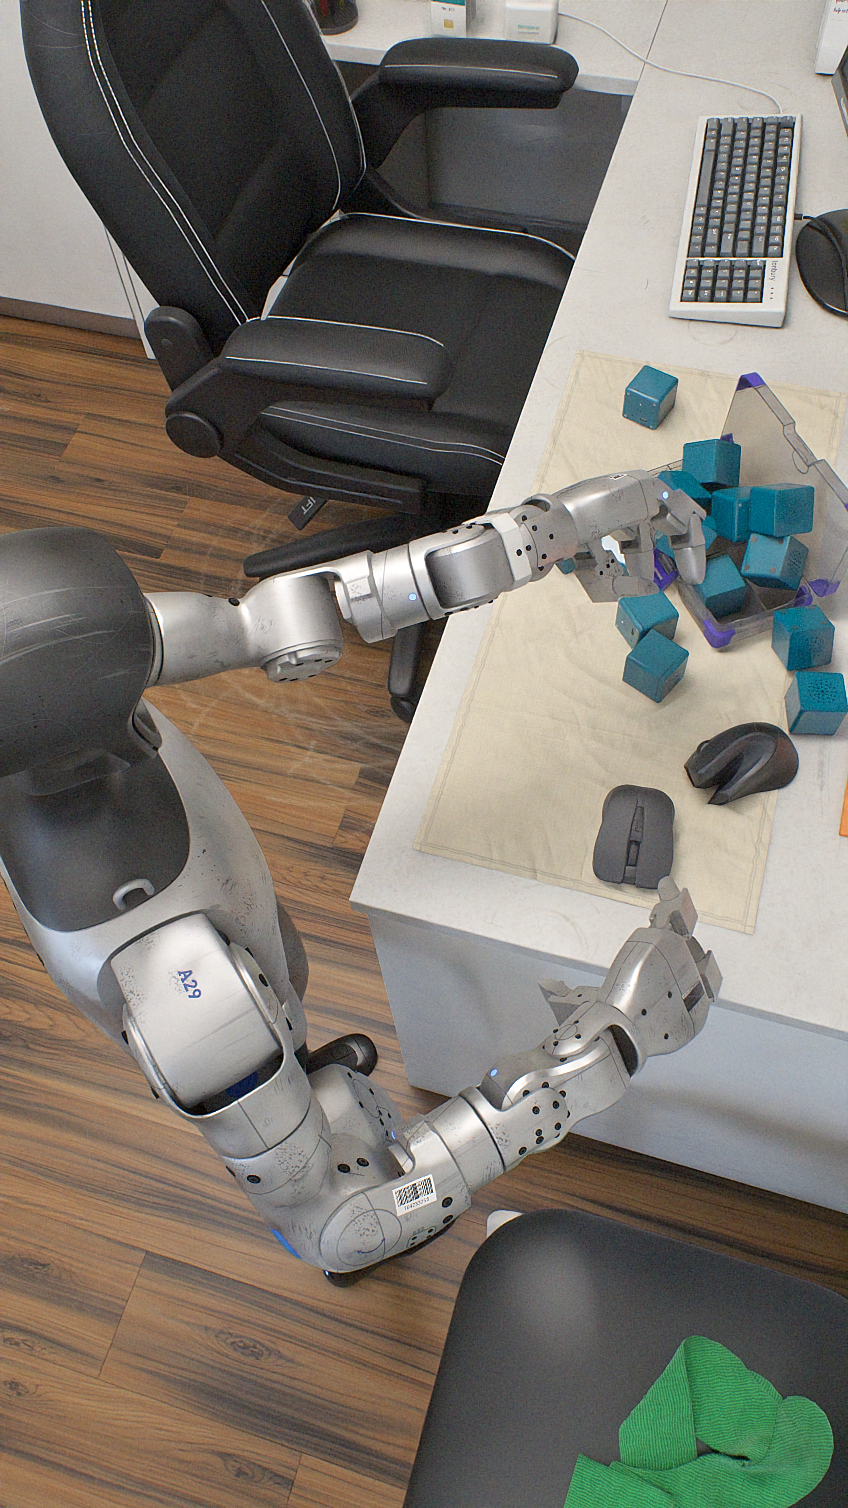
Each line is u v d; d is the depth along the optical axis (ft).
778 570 3.795
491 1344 3.687
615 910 3.496
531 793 3.703
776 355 4.615
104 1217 5.409
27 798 2.079
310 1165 2.271
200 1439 4.948
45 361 8.303
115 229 4.590
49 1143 5.589
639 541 3.257
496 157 8.010
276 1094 2.162
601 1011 2.707
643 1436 3.457
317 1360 5.071
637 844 3.491
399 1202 2.427
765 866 3.541
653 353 4.657
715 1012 3.605
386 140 5.919
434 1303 5.157
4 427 7.997
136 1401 5.031
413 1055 5.129
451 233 5.901
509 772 3.745
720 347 4.653
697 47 5.676
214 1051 2.075
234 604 2.822
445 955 3.890
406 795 3.726
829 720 3.666
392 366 4.424
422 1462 3.598
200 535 7.428
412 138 7.749
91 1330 5.177
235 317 4.916
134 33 4.577
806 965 3.382
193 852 2.223
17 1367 5.120
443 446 5.212
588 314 4.789
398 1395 4.989
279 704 6.761
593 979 3.673
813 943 3.413
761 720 3.791
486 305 5.707
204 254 4.698
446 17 5.727
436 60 5.447
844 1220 5.239
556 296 5.744
